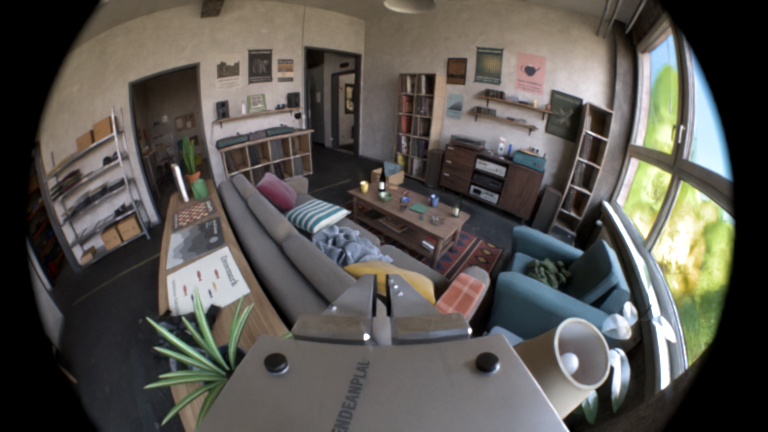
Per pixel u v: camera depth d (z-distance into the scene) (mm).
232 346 274
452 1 2018
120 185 1240
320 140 5920
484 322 1308
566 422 502
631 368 338
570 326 331
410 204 1931
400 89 3112
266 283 659
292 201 1688
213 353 269
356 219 2271
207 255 679
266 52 2361
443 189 3243
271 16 2035
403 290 100
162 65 1254
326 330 59
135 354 593
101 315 599
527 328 889
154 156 3401
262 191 1488
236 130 2649
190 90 3832
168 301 449
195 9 1102
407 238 1928
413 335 58
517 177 2314
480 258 1926
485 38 2089
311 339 57
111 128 889
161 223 2092
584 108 1528
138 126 2372
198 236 769
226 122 2467
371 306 91
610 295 620
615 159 1427
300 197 1959
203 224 856
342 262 1177
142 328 806
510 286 916
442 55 2667
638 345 384
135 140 1401
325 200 2862
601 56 1051
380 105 3945
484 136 2820
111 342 499
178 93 3565
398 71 3334
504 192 2514
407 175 3718
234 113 2501
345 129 5863
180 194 1099
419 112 3069
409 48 2968
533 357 311
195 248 696
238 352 313
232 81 2228
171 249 661
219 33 1644
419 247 1819
